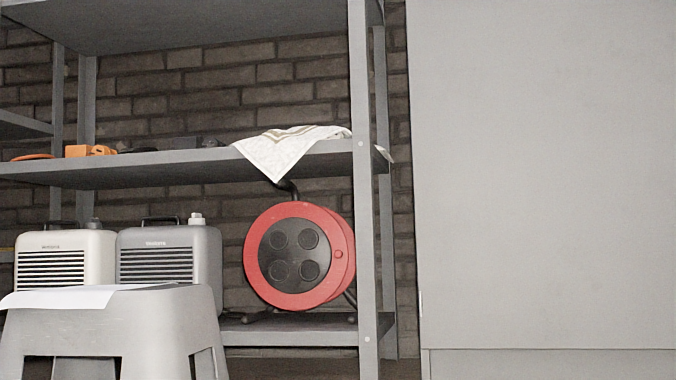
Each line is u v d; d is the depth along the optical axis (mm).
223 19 1507
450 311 1180
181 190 1669
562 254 1148
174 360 938
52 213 1665
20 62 1823
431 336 1182
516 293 1158
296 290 1275
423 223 1208
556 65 1186
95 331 942
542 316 1144
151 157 1270
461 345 1169
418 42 1248
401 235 1533
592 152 1155
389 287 1509
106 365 1209
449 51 1233
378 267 1533
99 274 1328
